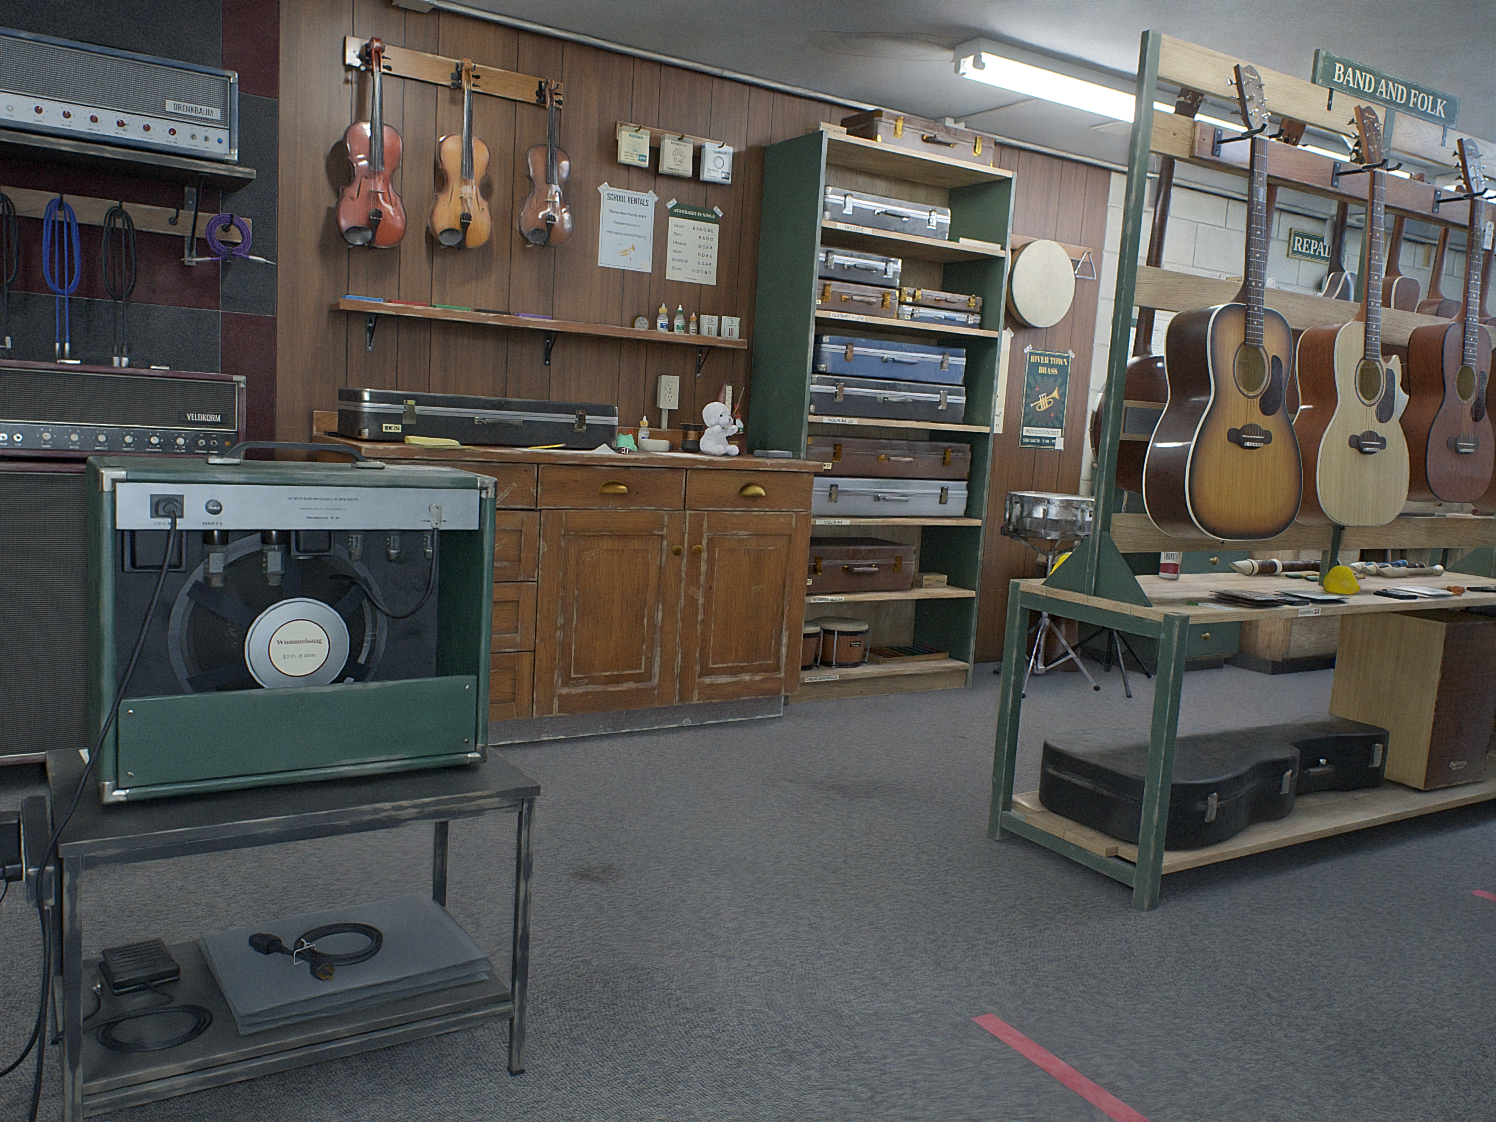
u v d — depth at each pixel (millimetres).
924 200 4686
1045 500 4537
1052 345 5181
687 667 3765
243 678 1784
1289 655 5300
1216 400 2579
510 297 3863
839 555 4318
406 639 1939
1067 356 5238
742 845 2848
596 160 3954
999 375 5040
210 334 3410
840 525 4689
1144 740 3025
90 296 3241
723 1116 1754
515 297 3872
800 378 4116
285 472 1609
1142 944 2439
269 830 1572
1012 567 5241
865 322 4203
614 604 3597
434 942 1886
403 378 3717
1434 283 3468
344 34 3489
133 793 1561
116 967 1760
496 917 2372
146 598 1727
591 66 3900
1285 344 2700
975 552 4648
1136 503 5210
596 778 3284
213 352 3421
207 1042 1630
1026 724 4189
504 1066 1848
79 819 1525
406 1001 1770
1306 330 2906
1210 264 5655
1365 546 3286
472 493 1770
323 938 1883
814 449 4204
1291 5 3154
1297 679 5309
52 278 3190
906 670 4518
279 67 3410
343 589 1861
